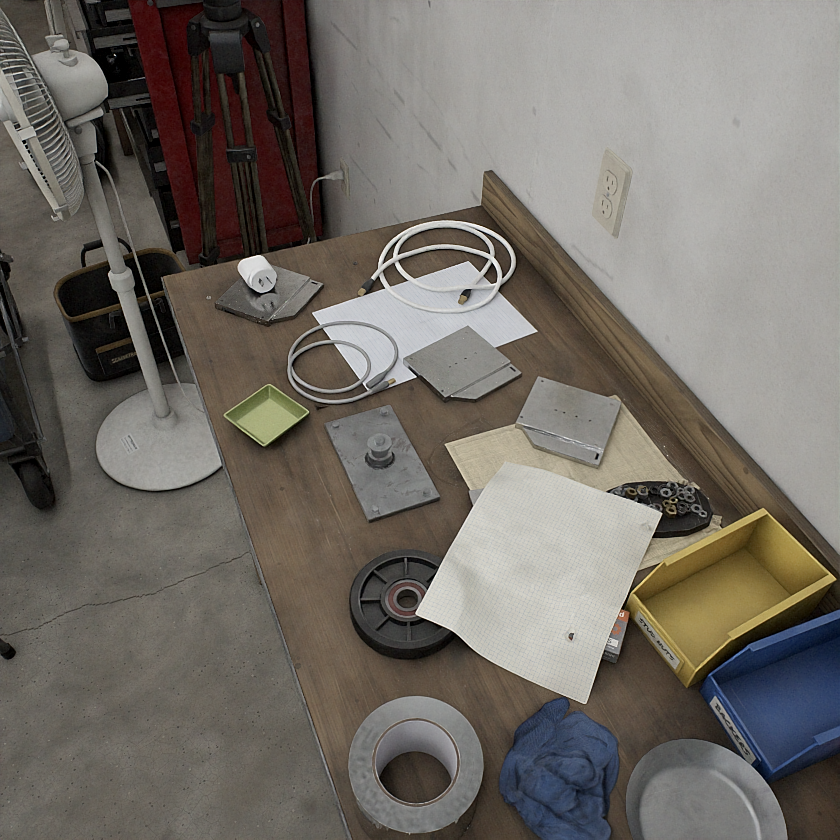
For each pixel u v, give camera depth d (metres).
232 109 2.388
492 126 1.469
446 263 1.426
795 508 0.989
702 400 1.115
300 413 1.161
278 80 2.383
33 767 1.712
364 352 1.258
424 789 0.828
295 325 1.308
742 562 1.014
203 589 2.006
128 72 2.431
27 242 2.962
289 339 1.285
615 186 1.153
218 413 1.175
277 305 1.321
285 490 1.083
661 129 1.039
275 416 1.165
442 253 1.445
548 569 0.990
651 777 0.826
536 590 0.978
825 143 0.812
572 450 1.125
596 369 1.250
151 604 1.975
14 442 2.018
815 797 0.829
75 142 1.649
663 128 1.034
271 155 2.536
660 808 0.809
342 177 2.426
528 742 0.860
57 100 1.550
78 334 2.338
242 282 1.360
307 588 0.983
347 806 0.816
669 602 0.974
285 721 1.787
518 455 1.129
